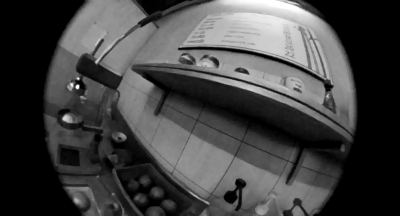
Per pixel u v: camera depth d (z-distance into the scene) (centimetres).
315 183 10.9
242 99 17.9
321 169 11.6
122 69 98.2
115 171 21.6
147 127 50.2
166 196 29.0
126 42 84.9
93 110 61.3
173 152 39.2
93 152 20.8
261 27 37.3
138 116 57.0
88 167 15.8
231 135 32.1
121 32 71.2
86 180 11.5
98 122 22.3
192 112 40.9
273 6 39.6
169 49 66.6
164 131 44.3
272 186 20.4
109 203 10.1
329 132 6.2
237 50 39.8
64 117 9.3
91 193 9.2
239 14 47.9
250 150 28.0
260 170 24.4
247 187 24.1
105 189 15.5
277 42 31.3
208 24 56.0
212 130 35.3
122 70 98.8
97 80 17.9
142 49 100.9
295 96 10.5
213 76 17.5
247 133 30.0
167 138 42.5
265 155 25.3
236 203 23.1
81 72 12.0
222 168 29.8
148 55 81.9
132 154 47.0
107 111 73.7
